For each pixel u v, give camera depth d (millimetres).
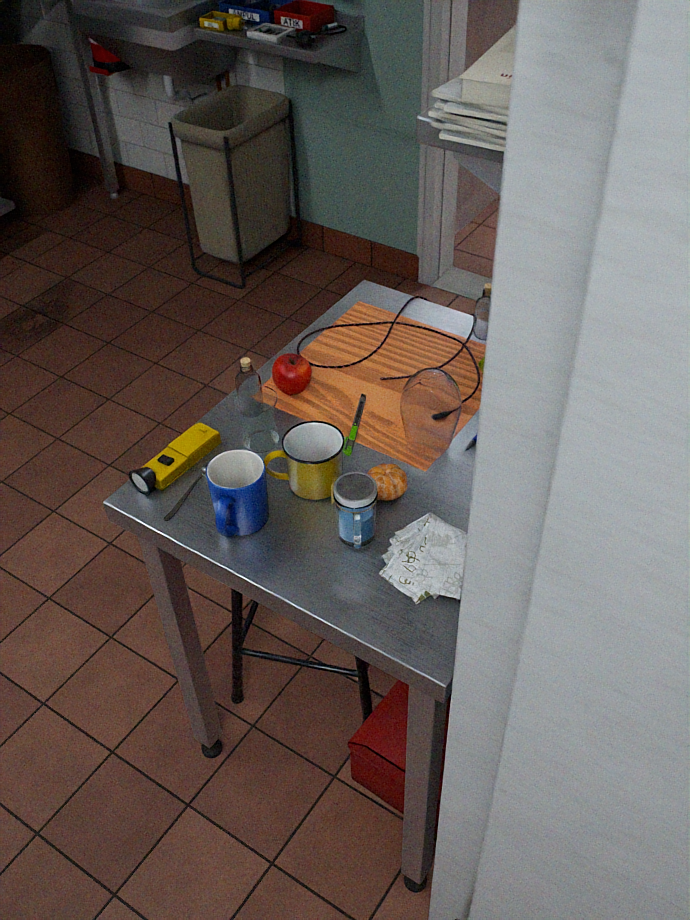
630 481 570
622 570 622
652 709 694
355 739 1661
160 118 3286
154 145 3390
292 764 1788
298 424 1288
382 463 1340
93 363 2779
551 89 525
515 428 705
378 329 1588
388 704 1704
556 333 628
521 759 852
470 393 1451
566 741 790
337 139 2890
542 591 686
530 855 961
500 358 671
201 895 1607
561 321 619
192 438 1358
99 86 3369
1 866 1655
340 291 3028
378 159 2845
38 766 1801
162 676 1947
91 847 1677
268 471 1270
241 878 1627
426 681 1076
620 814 810
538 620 710
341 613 1142
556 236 582
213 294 3040
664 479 554
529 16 507
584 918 978
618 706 717
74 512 2315
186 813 1720
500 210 595
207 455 1365
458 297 2979
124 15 2648
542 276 606
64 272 3177
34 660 1987
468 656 936
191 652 1556
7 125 3221
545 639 719
